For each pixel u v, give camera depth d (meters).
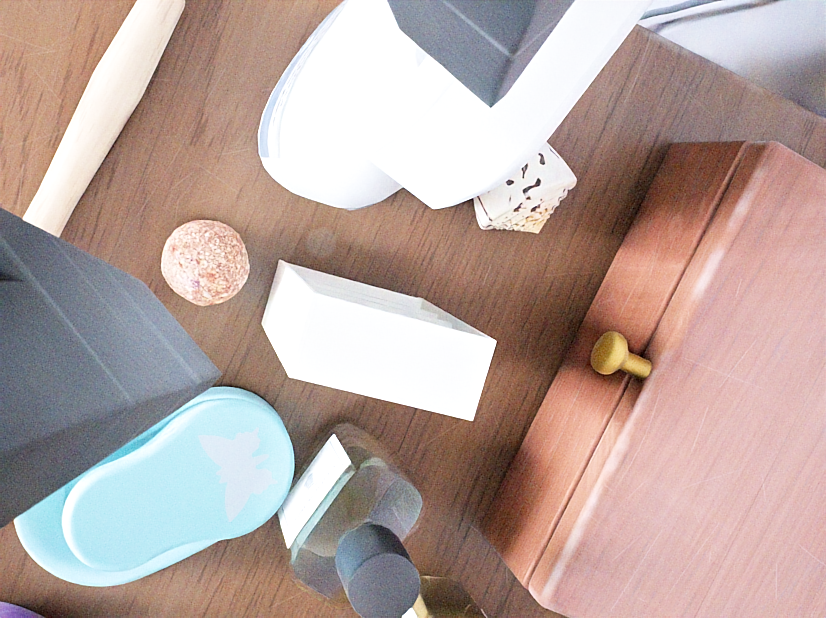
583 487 0.372
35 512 0.380
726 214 0.364
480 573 0.446
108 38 0.376
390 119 0.193
